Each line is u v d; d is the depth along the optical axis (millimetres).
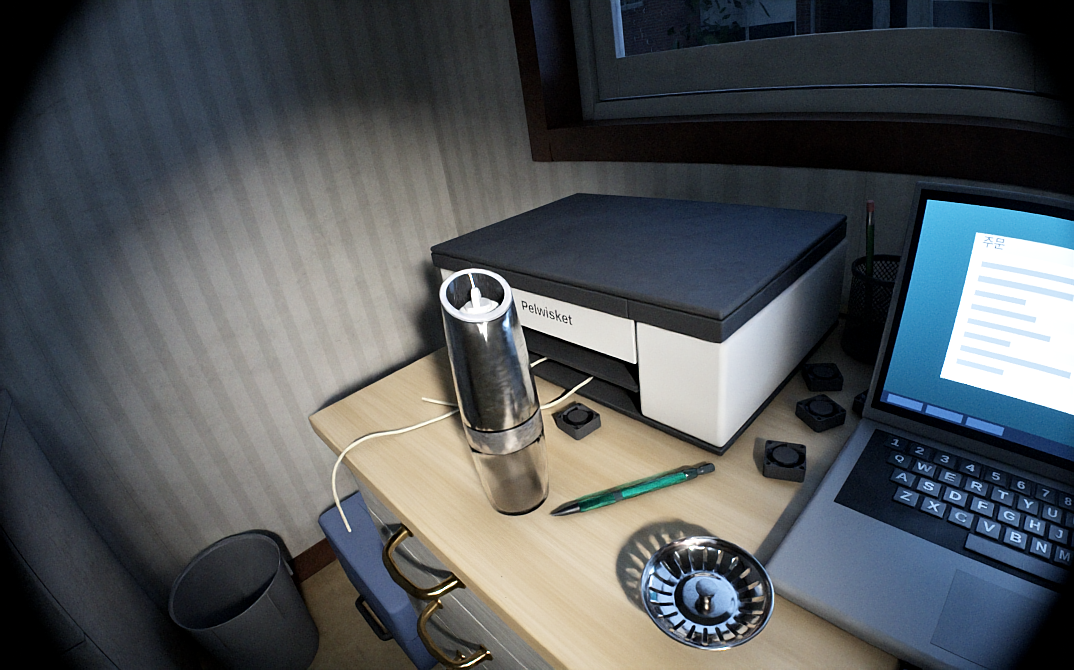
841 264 541
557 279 477
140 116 793
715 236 510
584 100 960
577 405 512
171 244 883
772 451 413
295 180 1013
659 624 279
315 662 1038
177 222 881
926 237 373
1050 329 316
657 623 279
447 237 1303
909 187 558
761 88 746
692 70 801
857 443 400
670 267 452
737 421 433
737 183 719
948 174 518
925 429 390
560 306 500
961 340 363
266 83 924
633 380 481
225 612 1047
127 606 813
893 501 342
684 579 312
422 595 453
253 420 1073
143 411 912
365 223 1142
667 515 388
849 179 605
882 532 321
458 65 1042
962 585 273
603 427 496
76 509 826
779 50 691
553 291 489
